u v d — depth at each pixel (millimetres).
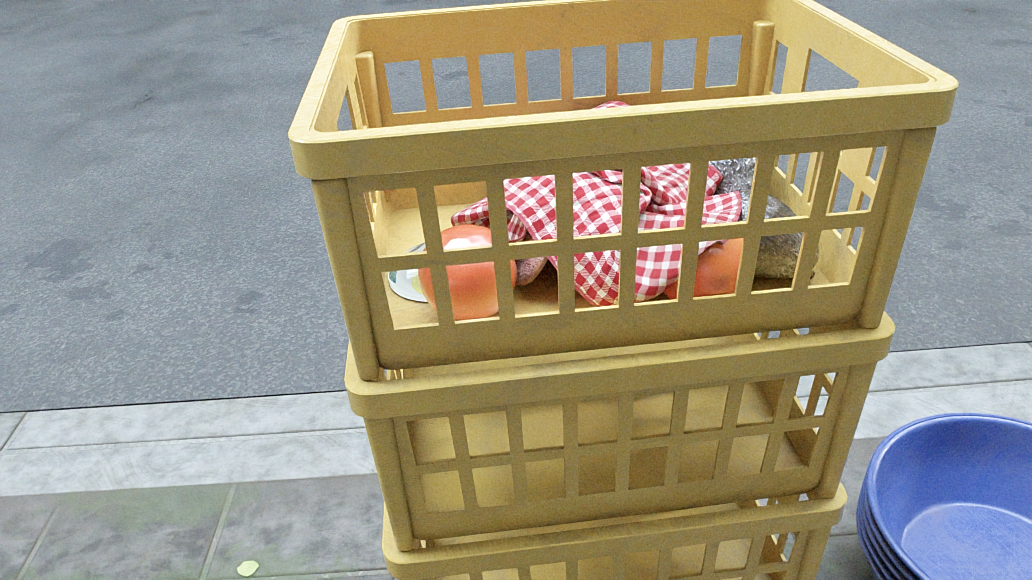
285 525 1240
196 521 1256
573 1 734
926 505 1111
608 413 831
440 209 816
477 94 770
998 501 1104
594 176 645
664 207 663
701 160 514
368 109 754
